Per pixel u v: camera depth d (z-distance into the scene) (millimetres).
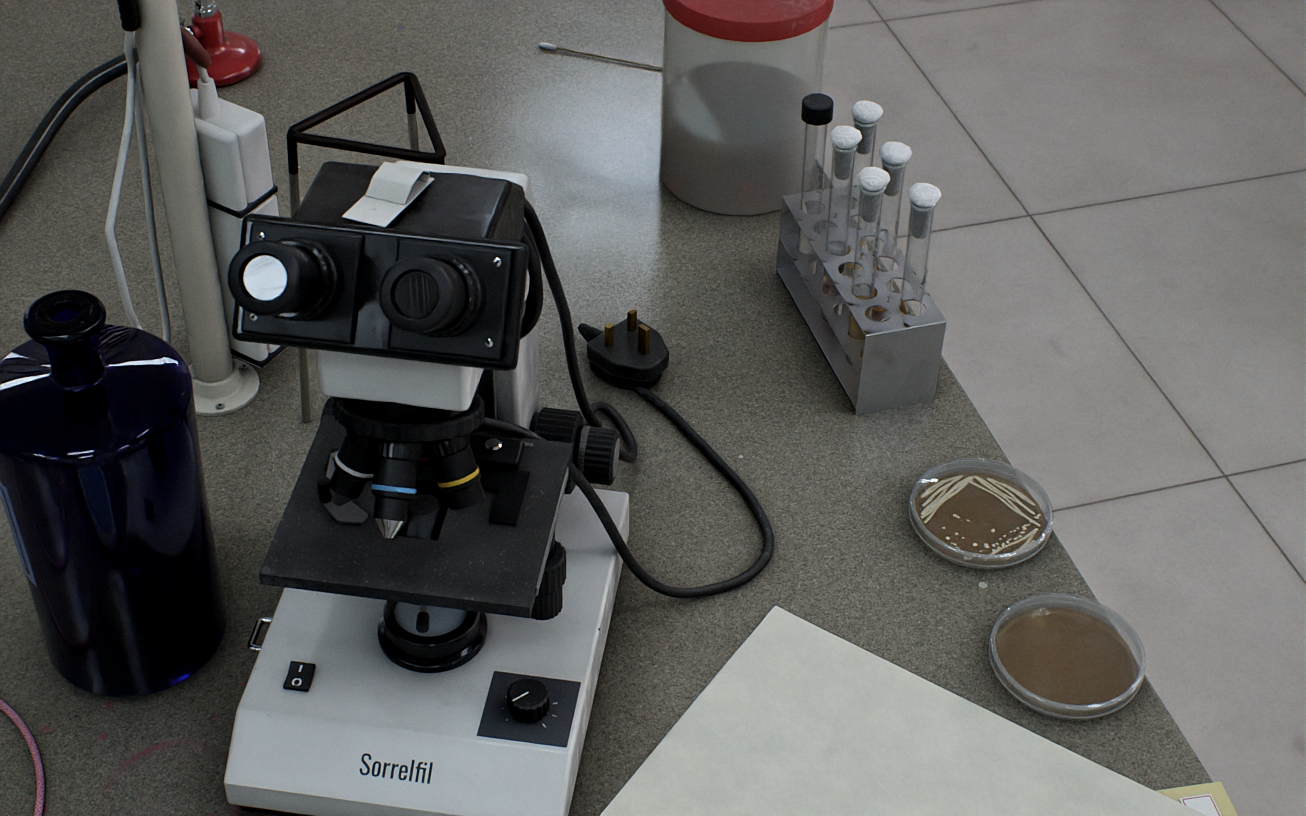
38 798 1055
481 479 1027
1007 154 3072
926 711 1119
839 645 1155
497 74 1628
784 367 1350
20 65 1623
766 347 1366
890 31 3350
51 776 1072
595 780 1079
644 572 1150
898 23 3370
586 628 1088
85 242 1440
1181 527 2449
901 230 2913
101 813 1055
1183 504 2480
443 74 1626
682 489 1255
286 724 1036
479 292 840
